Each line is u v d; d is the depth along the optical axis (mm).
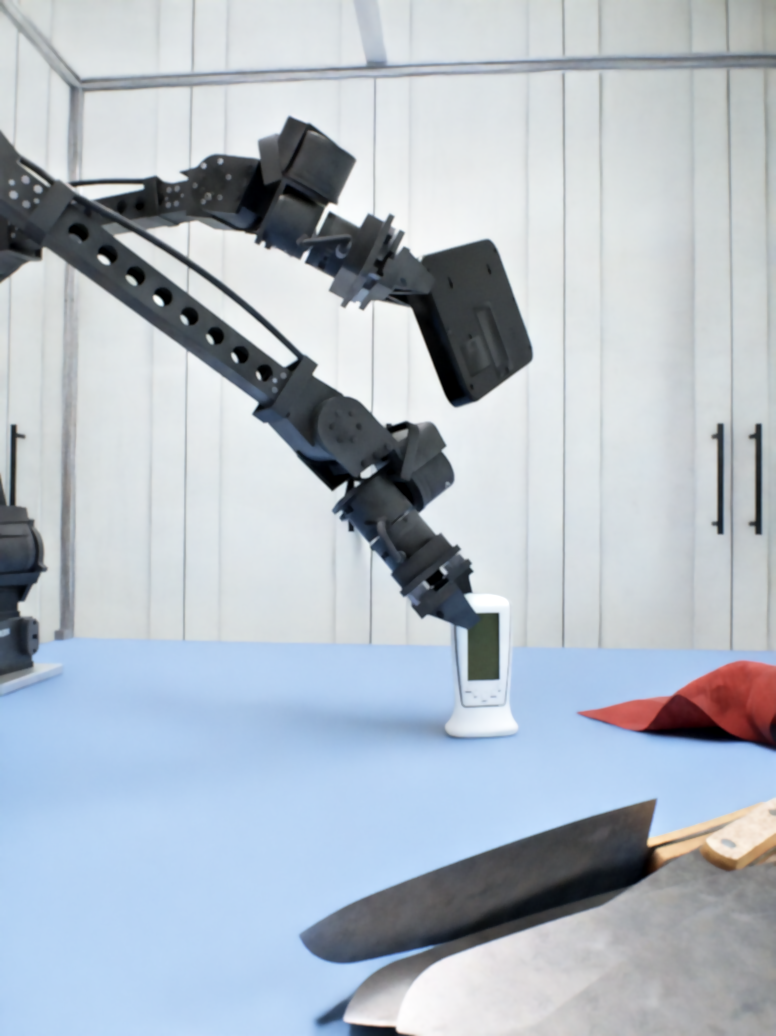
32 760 688
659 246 1529
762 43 1514
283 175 786
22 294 1597
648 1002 310
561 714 878
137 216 886
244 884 455
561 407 1529
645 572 1524
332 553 1561
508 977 330
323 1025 325
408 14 1556
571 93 1535
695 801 597
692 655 1285
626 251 1533
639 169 1533
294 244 796
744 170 1513
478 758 709
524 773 666
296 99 1576
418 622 1549
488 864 377
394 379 1549
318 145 768
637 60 1349
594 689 1014
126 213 894
